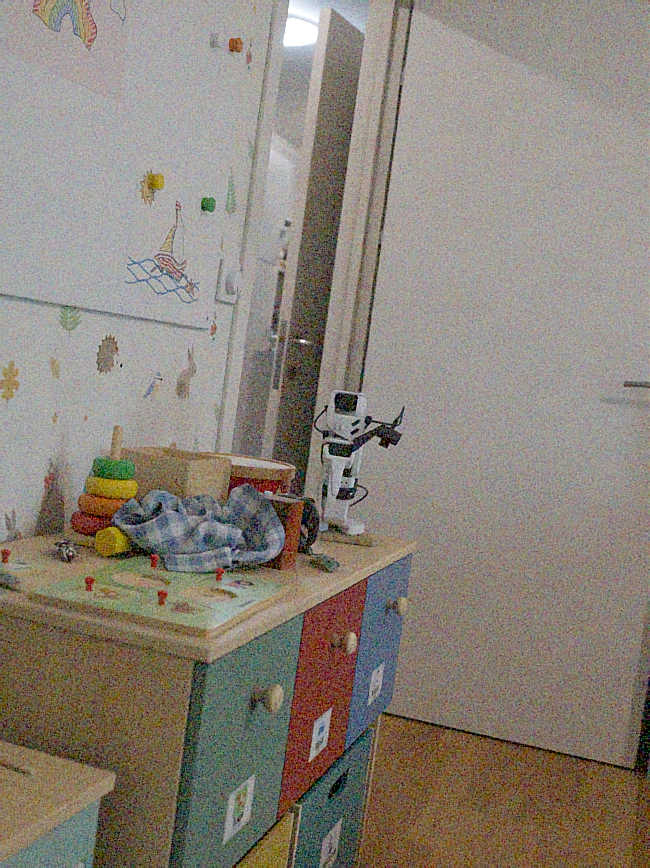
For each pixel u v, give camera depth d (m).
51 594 1.206
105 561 1.466
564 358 2.884
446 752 2.807
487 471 2.953
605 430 2.852
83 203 1.574
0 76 1.346
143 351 1.843
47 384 1.575
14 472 1.526
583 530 2.873
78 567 1.406
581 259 2.867
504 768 2.743
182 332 1.976
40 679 1.184
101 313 1.692
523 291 2.917
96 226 1.617
